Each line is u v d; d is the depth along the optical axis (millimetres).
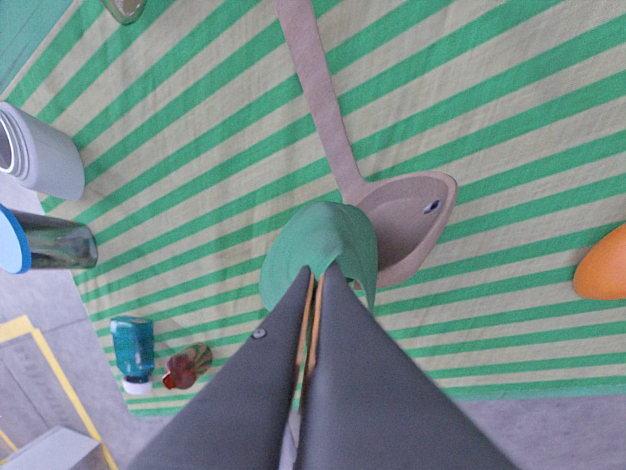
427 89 156
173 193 234
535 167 159
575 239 171
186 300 293
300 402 62
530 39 136
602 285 163
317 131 181
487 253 188
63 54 203
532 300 195
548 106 145
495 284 197
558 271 182
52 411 1870
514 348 217
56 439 1817
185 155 215
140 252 278
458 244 191
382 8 145
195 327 311
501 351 221
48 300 1225
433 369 248
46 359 1514
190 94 192
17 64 218
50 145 213
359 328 50
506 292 198
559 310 193
